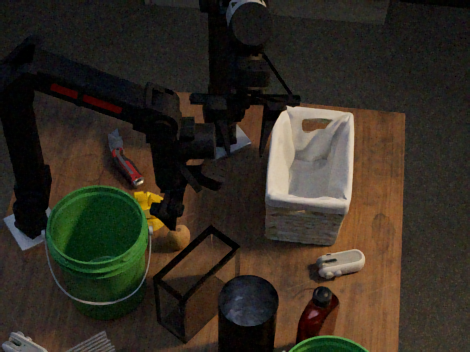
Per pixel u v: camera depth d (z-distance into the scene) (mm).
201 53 3297
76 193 1644
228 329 1536
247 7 1314
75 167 1927
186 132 1581
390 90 3204
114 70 3258
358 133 1969
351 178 1727
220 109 1391
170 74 3246
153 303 1761
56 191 1896
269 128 1420
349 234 1838
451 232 2903
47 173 1719
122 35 3345
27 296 1771
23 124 1555
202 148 1594
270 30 1322
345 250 1819
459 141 3089
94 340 1529
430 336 2718
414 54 3292
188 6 3410
